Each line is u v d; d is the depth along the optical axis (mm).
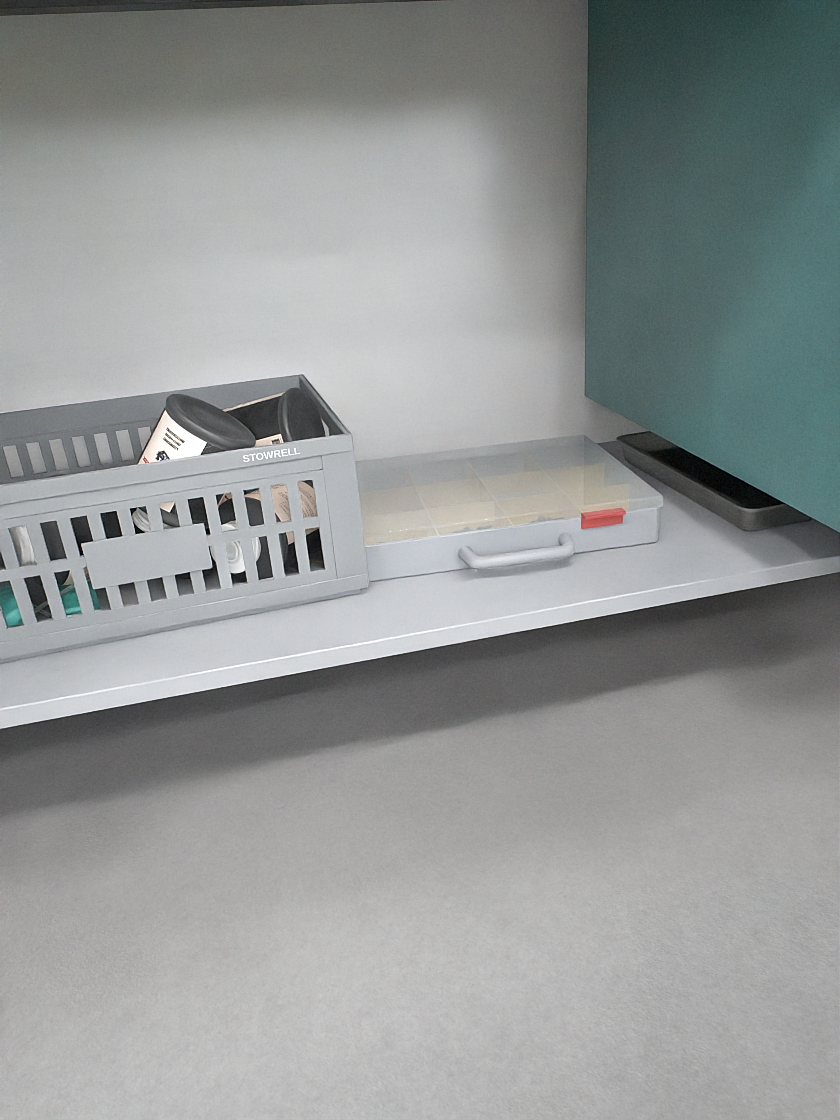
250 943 703
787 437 757
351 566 822
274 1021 635
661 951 668
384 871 766
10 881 787
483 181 1164
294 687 1059
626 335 1034
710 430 881
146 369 1156
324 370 1215
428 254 1185
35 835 843
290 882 762
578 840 784
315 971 673
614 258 1032
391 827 817
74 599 804
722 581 825
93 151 1039
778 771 852
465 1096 574
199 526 761
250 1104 579
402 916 718
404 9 1059
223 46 1029
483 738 936
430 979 659
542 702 992
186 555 768
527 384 1299
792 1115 547
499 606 800
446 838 799
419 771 892
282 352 1191
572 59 1129
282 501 831
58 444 1167
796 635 1089
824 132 651
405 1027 623
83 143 1034
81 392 1147
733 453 846
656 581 824
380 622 787
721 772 857
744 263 777
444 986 653
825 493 718
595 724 945
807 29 651
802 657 1041
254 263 1135
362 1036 619
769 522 911
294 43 1045
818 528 913
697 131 816
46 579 742
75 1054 622
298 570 879
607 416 1354
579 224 1220
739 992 630
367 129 1103
